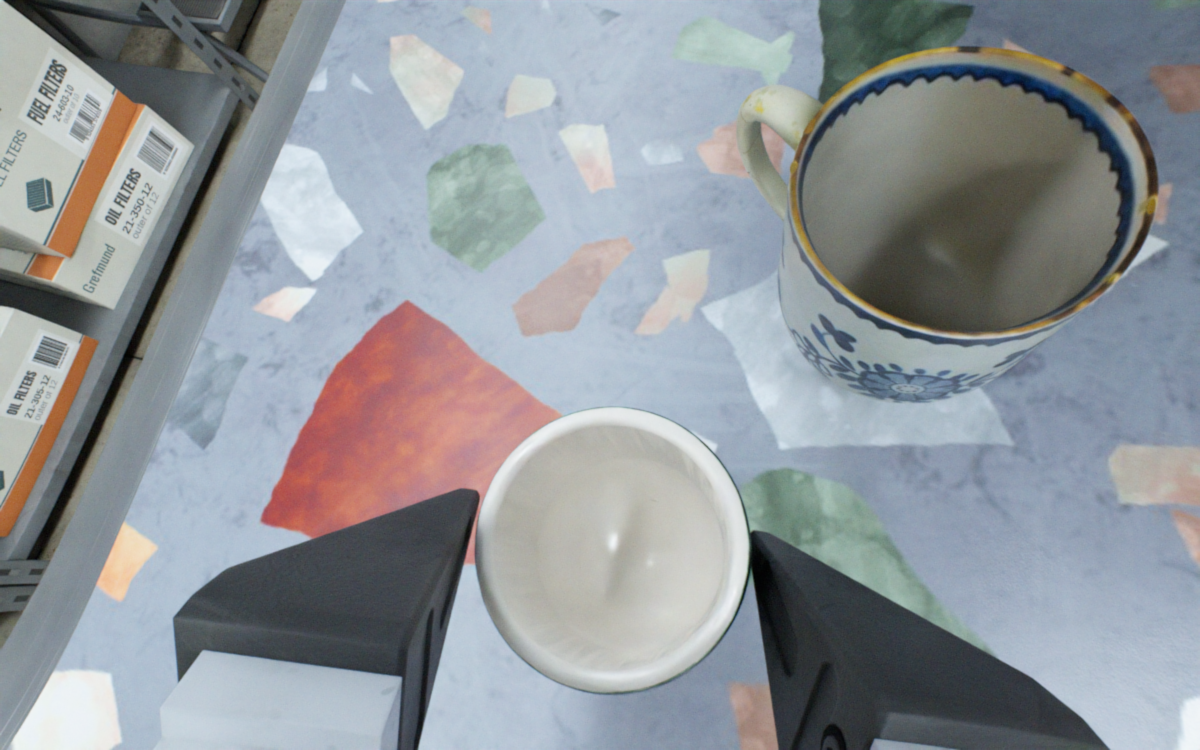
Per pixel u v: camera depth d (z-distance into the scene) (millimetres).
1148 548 167
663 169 223
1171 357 178
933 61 139
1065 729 82
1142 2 207
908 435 185
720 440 194
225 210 255
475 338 218
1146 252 187
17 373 1123
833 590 114
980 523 176
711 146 222
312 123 257
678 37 236
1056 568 170
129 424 236
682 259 212
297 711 73
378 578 92
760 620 126
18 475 1154
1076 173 140
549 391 208
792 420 192
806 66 223
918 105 150
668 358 204
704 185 218
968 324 182
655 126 228
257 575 88
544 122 237
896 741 81
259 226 248
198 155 1326
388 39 262
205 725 71
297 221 245
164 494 224
